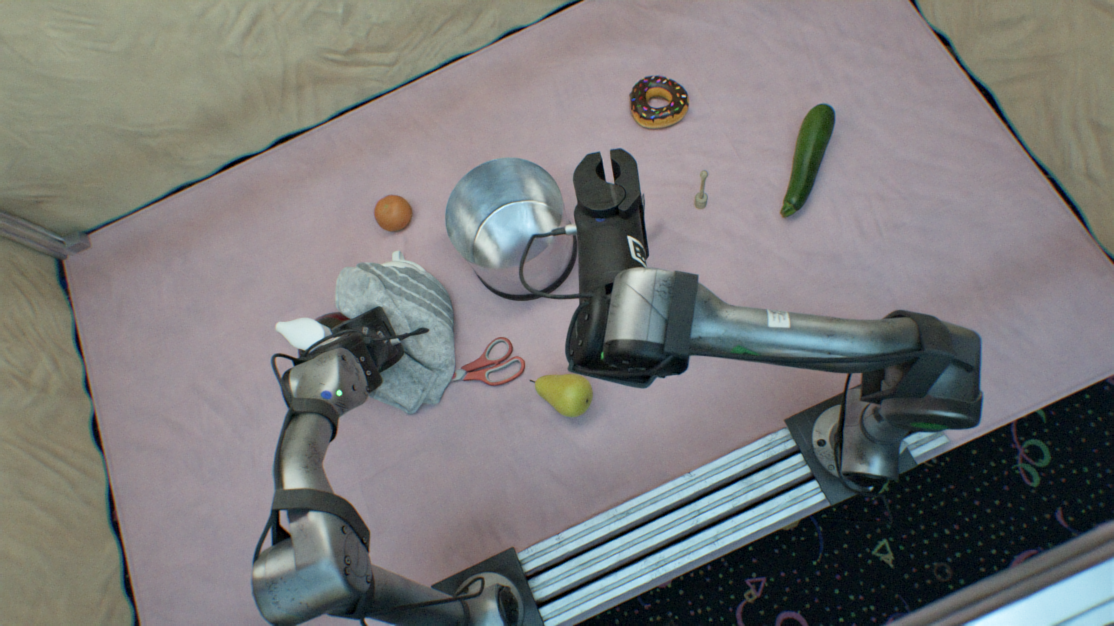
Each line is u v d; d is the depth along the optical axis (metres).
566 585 0.939
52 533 0.975
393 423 1.069
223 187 1.234
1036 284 0.993
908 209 1.050
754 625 1.563
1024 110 1.024
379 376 0.790
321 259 1.166
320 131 1.239
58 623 0.918
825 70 1.134
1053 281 0.991
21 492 0.956
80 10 0.888
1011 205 1.030
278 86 1.128
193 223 1.221
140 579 1.056
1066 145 0.980
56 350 1.131
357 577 0.534
